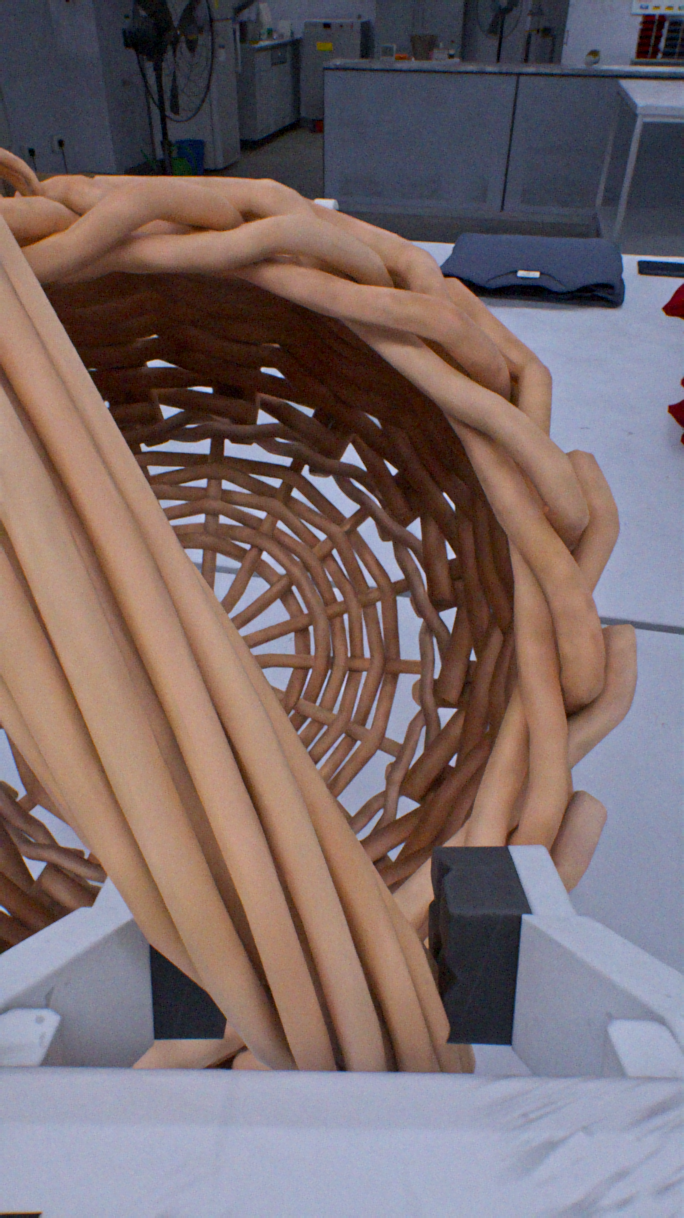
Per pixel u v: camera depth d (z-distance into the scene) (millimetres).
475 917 91
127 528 61
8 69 4639
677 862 488
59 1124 53
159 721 66
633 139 3778
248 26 8283
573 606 217
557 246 1480
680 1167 51
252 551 364
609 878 479
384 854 342
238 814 64
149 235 235
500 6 7878
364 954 80
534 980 89
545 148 5442
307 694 360
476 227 5557
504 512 234
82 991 83
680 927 454
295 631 368
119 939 87
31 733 62
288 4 8737
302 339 330
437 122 5485
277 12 8802
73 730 62
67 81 6181
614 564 739
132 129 6666
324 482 857
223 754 64
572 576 220
